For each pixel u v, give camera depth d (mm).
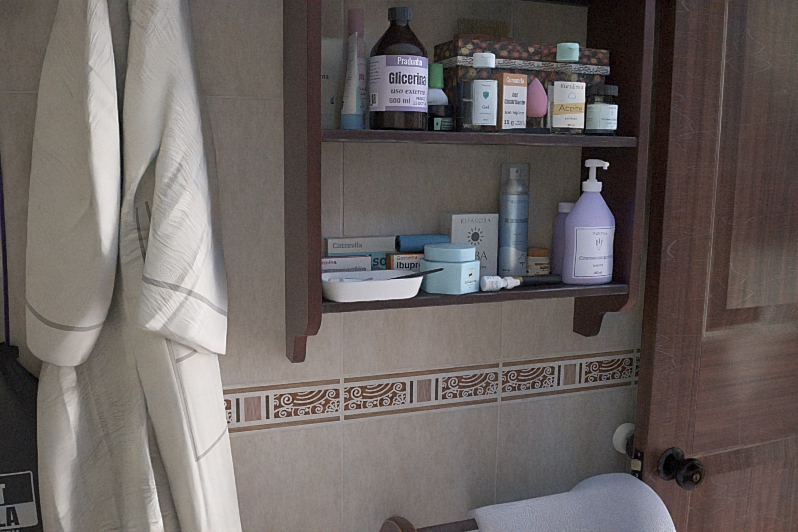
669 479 1324
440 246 1125
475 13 1209
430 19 1183
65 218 930
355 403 1239
